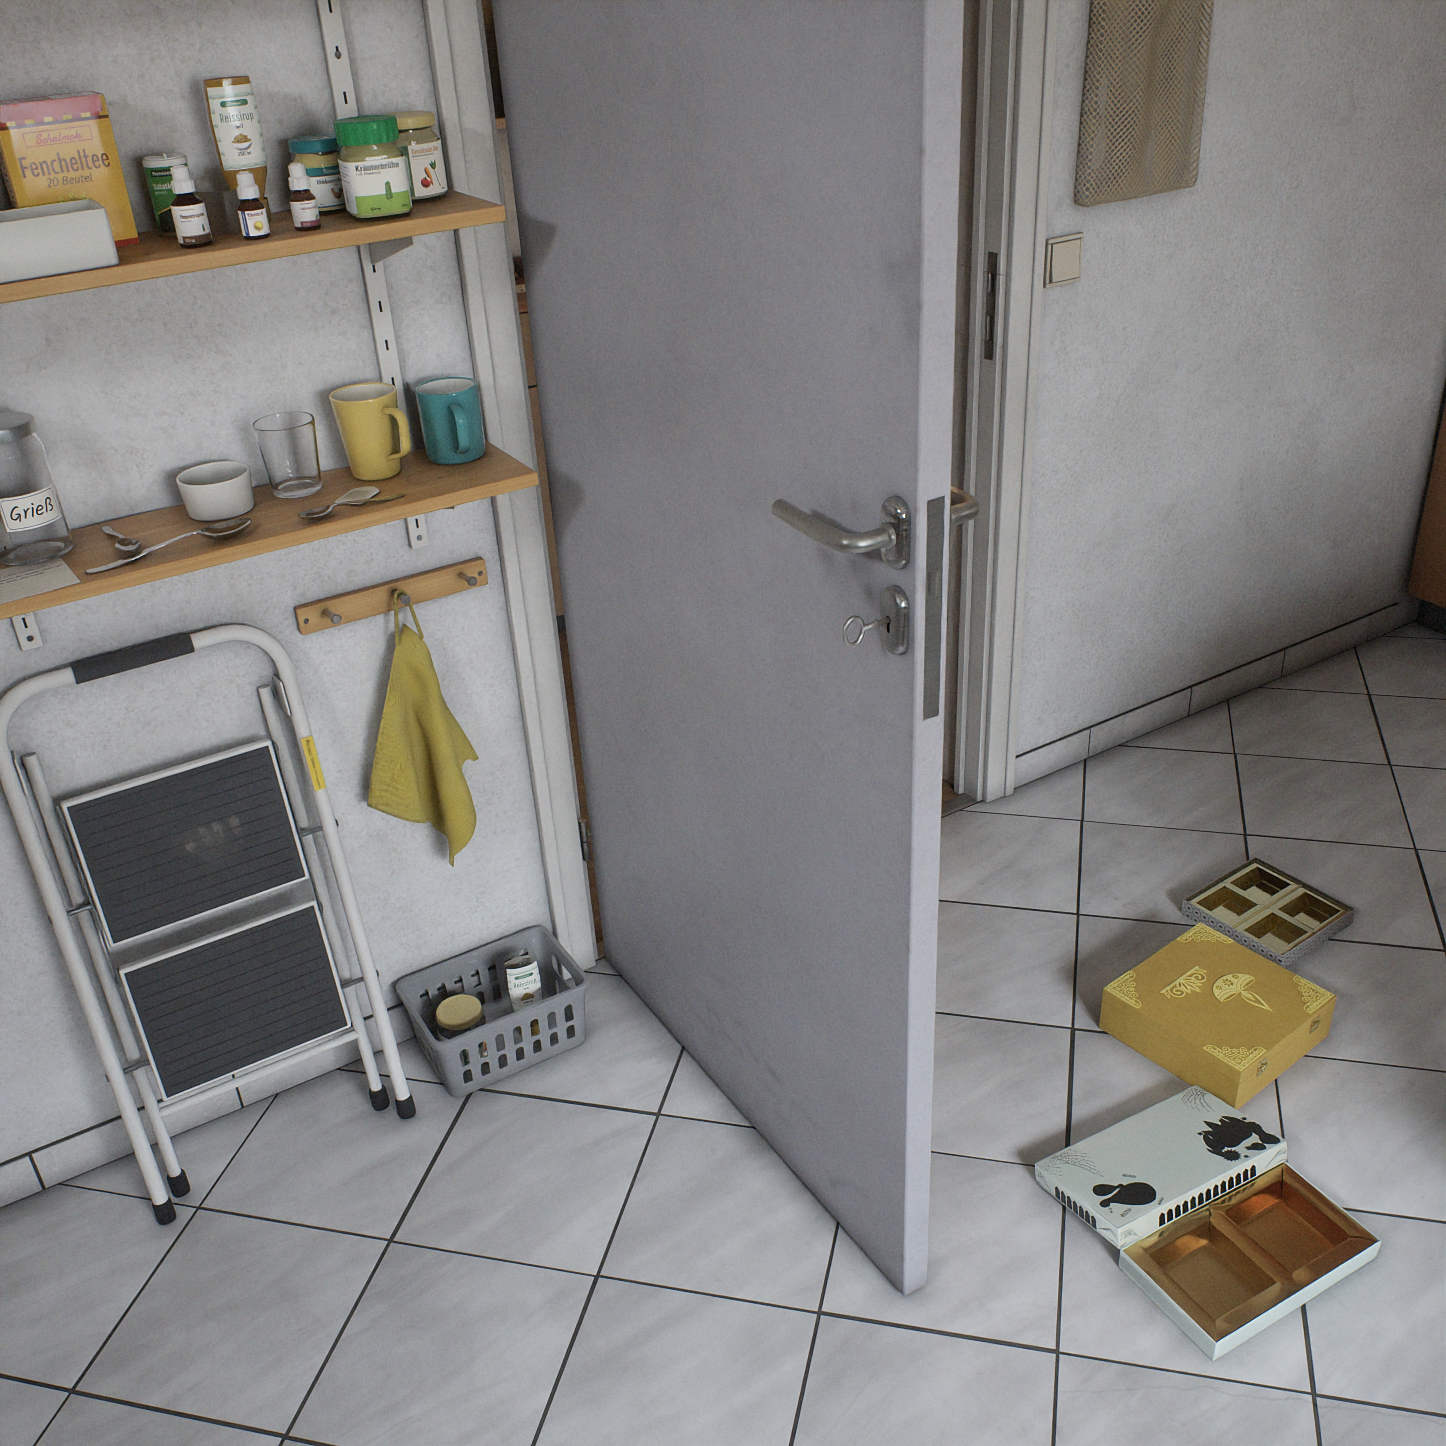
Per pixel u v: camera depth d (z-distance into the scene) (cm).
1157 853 271.8
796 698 163.2
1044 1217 198.8
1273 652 323.5
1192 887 262.1
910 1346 182.2
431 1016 237.8
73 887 190.7
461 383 190.4
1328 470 306.8
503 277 191.4
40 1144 209.9
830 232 130.8
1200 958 232.3
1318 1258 186.4
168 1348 187.6
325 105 172.4
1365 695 319.3
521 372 198.3
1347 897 257.0
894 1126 174.9
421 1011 234.2
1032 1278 190.2
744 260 144.7
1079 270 244.7
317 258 179.2
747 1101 214.3
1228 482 290.8
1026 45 219.9
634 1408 176.7
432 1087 227.4
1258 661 320.8
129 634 186.2
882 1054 171.8
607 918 244.2
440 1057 219.7
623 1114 220.2
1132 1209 191.2
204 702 195.4
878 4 115.8
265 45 166.3
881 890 159.9
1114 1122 213.4
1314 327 285.1
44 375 168.3
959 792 292.8
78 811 185.6
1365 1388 173.6
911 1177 176.9
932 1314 186.1
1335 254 279.5
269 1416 178.2
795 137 131.0
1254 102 251.8
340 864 205.5
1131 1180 196.6
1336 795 285.5
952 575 274.3
